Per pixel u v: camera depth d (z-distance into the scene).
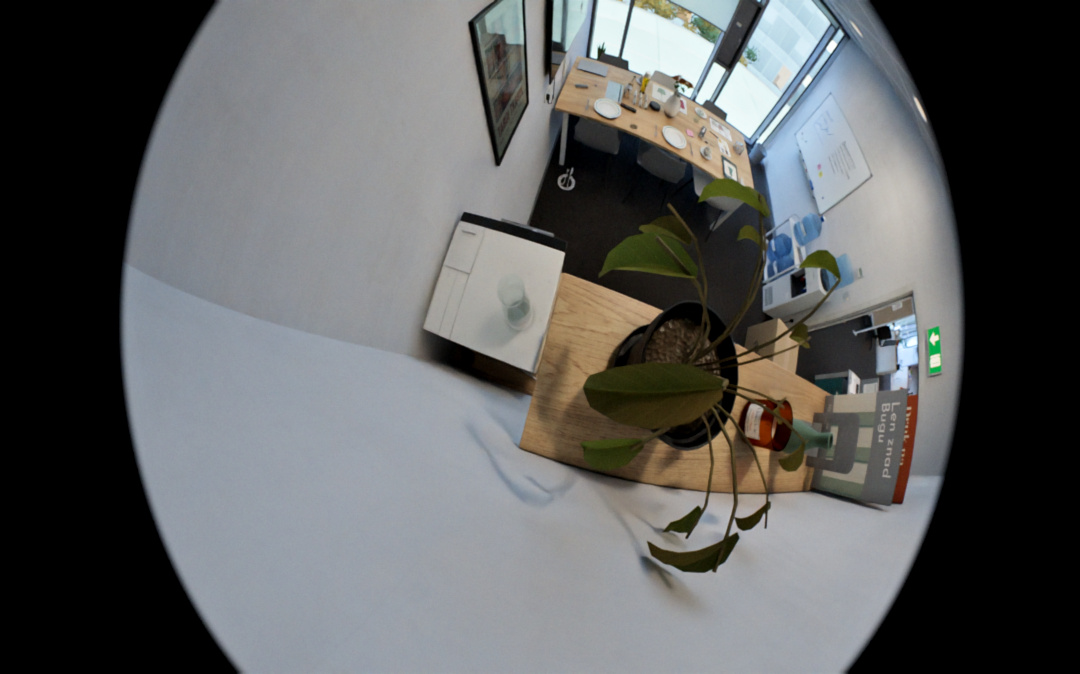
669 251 0.131
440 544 0.110
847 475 0.195
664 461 0.349
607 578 0.119
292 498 0.066
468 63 0.600
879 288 0.641
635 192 2.496
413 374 0.558
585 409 0.365
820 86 0.929
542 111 1.655
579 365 0.375
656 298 2.299
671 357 0.262
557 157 2.562
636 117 1.813
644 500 0.275
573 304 0.390
